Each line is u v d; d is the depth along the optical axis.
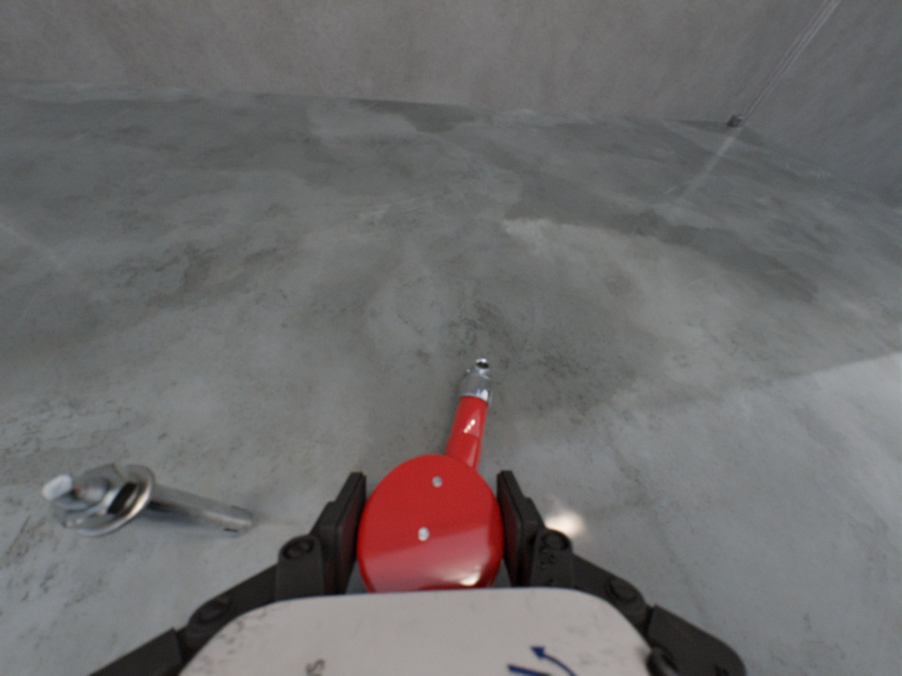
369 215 0.310
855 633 0.144
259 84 0.590
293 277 0.244
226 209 0.289
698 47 0.725
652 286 0.293
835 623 0.146
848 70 0.865
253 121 0.417
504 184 0.388
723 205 0.428
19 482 0.142
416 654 0.058
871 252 0.393
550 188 0.397
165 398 0.174
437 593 0.074
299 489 0.154
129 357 0.187
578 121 0.590
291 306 0.226
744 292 0.305
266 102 0.464
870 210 0.485
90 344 0.189
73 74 0.521
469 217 0.330
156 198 0.287
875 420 0.224
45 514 0.136
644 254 0.326
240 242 0.263
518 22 0.610
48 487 0.070
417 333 0.224
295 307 0.226
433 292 0.253
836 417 0.222
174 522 0.099
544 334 0.238
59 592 0.122
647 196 0.417
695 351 0.246
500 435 0.184
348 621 0.065
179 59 0.538
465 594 0.074
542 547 0.097
